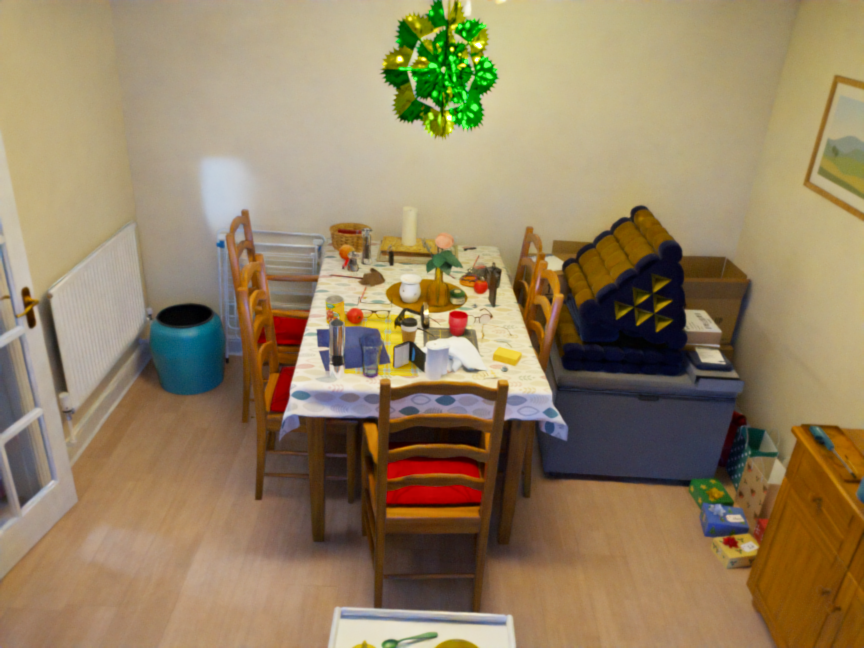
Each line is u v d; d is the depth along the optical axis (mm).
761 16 3449
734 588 2849
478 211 3899
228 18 3467
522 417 2612
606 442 3294
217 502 3121
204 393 3887
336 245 3720
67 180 3141
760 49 3517
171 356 3714
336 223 3934
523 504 3231
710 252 3998
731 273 3845
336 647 1610
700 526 3167
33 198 2874
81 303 3174
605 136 3714
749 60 3540
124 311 3636
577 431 3270
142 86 3612
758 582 2677
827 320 3049
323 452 2735
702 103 3635
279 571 2791
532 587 2795
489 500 2442
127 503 3080
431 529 2500
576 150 3747
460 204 3882
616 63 3552
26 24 2747
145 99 3641
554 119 3676
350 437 2999
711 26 3471
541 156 3763
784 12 3440
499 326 3059
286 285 4102
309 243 3987
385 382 2162
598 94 3619
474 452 2331
